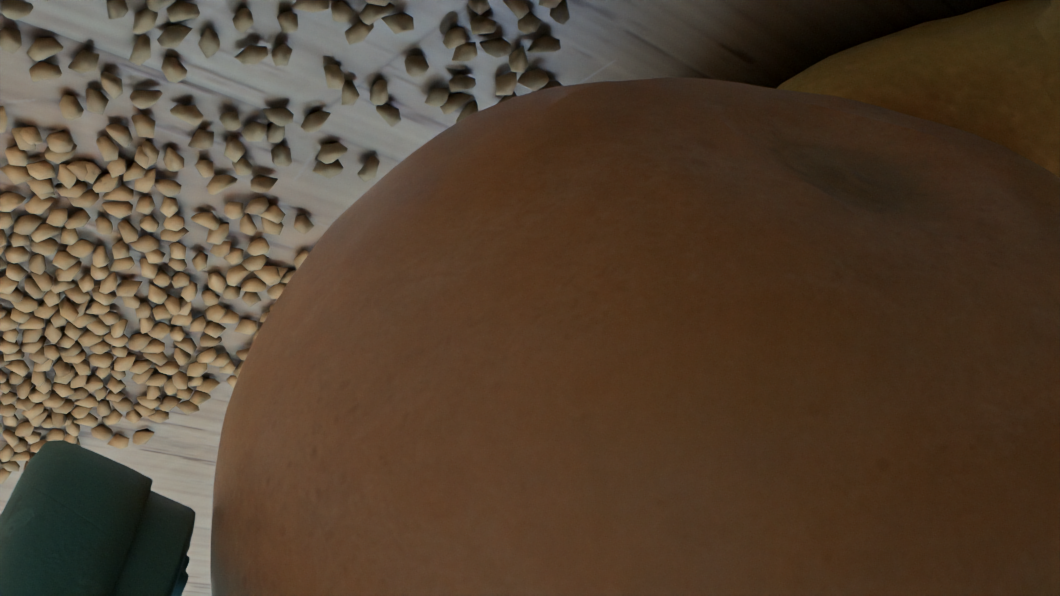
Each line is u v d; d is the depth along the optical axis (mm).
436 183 91
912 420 77
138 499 99
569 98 94
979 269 82
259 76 141
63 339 179
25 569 91
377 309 87
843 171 91
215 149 151
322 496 87
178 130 147
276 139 148
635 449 77
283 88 144
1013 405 77
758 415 76
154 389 195
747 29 146
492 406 80
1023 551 74
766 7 143
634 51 147
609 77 151
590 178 85
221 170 155
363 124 152
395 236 90
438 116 152
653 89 95
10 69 134
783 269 79
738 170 86
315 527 87
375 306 88
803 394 77
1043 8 136
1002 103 133
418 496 82
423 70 142
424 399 83
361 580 84
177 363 192
